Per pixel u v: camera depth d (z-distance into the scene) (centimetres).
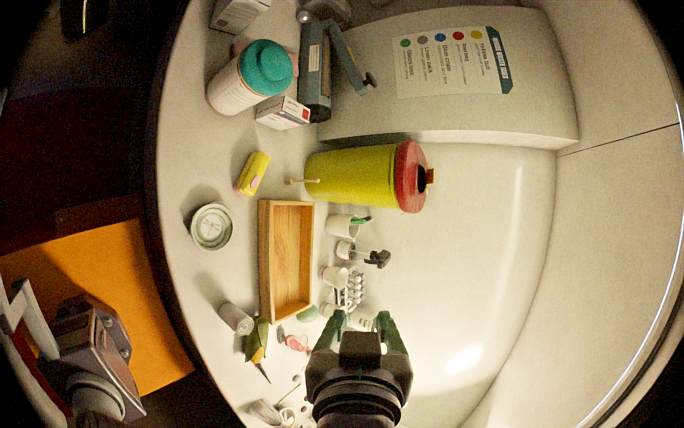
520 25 23.3
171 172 28.6
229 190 39.7
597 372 7.9
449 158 56.5
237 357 41.7
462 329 60.3
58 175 32.6
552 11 13.7
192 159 31.8
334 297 77.4
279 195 51.7
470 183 54.2
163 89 23.6
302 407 64.5
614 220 13.5
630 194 9.4
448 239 60.4
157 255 66.1
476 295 56.9
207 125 33.0
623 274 9.7
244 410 41.1
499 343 52.4
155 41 61.0
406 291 70.8
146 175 63.0
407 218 67.0
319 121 56.8
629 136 7.7
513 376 38.3
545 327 31.8
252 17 26.9
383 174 44.4
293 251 56.3
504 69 30.2
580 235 24.8
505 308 51.3
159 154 26.1
